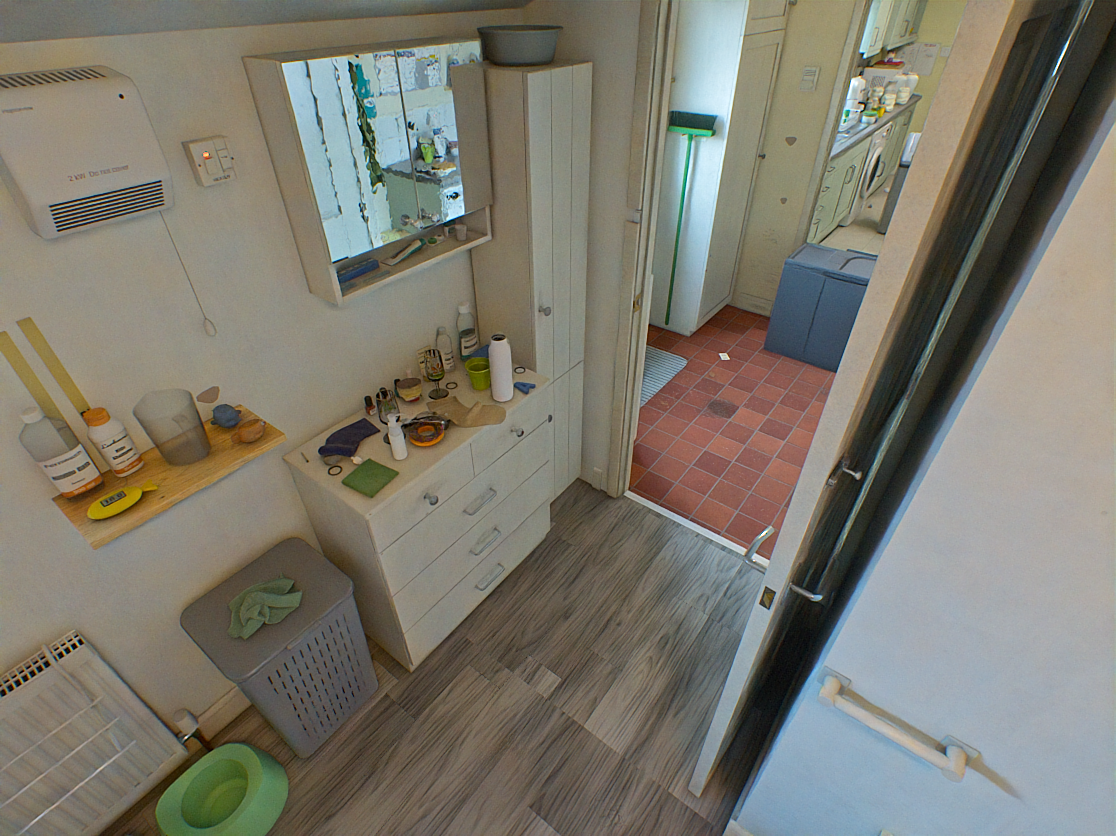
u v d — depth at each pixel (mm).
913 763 1030
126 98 1011
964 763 927
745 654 1227
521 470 2061
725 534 2518
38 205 971
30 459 1187
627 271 2012
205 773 1684
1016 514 705
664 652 2082
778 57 3253
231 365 1460
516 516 2161
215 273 1345
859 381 778
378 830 1652
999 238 1329
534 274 1853
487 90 1603
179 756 1669
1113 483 625
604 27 1655
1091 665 741
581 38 1712
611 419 2461
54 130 951
